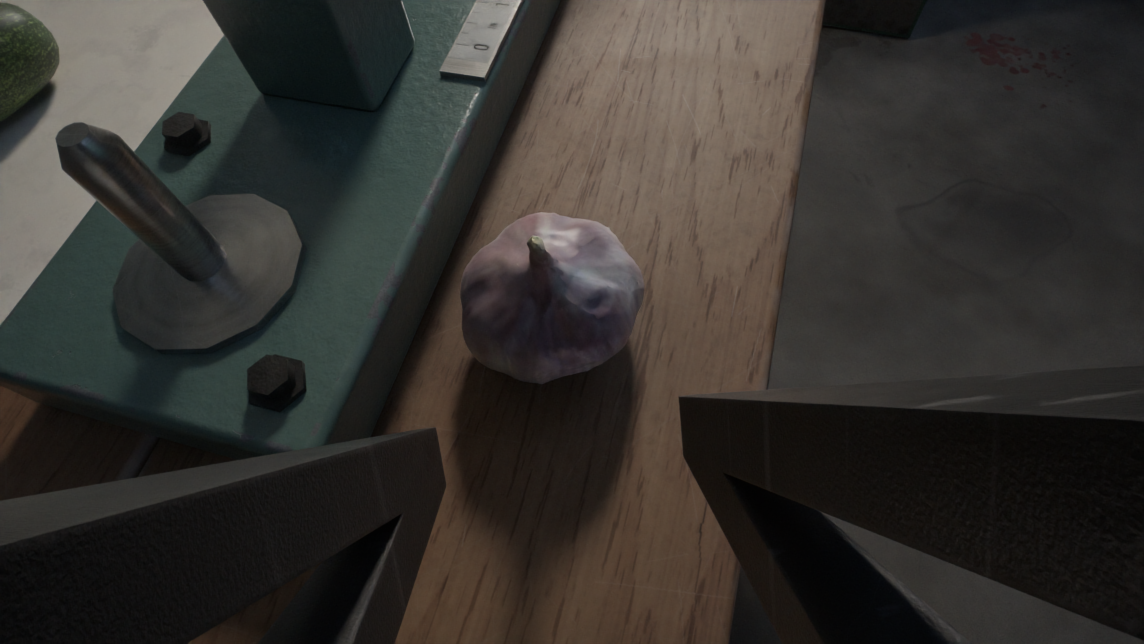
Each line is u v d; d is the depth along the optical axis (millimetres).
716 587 179
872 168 1376
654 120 264
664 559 184
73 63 304
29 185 268
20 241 254
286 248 202
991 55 1510
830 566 66
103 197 160
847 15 1543
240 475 52
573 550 186
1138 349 1147
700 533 186
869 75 1506
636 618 177
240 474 53
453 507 194
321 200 215
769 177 246
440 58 245
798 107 262
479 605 181
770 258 229
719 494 84
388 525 79
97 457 209
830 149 1408
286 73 225
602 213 243
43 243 253
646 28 291
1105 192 1309
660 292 225
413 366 218
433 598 183
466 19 251
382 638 71
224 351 190
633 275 195
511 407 208
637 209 243
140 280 199
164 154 230
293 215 213
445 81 239
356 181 218
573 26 295
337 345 189
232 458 206
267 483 52
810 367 1170
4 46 267
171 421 181
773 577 69
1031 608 965
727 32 286
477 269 191
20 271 247
